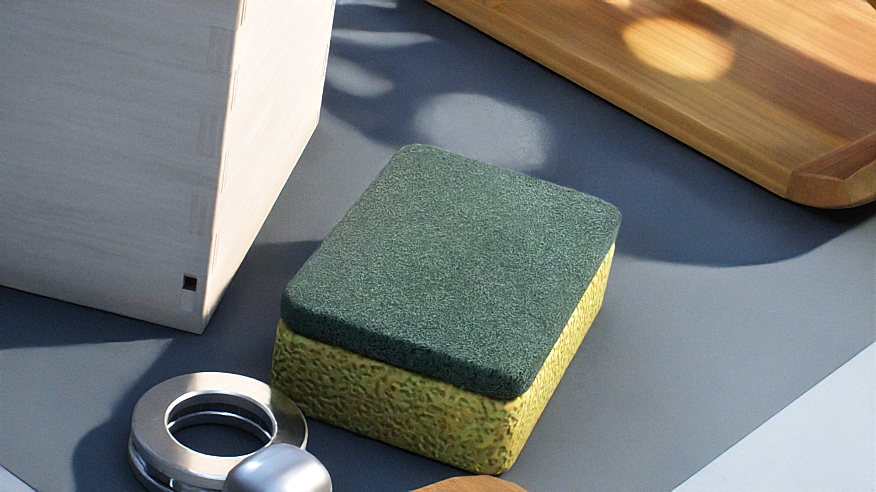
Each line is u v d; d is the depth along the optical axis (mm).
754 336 600
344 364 523
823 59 733
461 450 523
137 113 528
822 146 679
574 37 717
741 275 626
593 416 555
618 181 662
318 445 527
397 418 525
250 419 525
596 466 538
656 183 665
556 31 719
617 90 699
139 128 530
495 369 511
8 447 508
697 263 628
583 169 665
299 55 602
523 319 530
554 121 689
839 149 678
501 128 679
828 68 727
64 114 533
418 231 558
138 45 519
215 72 518
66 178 542
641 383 572
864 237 657
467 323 525
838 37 750
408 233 556
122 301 557
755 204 663
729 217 654
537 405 538
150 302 556
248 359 553
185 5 511
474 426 519
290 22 576
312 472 310
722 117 685
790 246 645
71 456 509
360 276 535
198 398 520
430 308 528
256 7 527
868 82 723
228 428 527
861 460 558
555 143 676
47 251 554
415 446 527
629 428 553
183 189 537
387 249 548
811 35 748
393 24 729
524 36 719
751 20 750
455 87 698
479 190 580
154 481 499
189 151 531
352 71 696
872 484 550
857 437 567
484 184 584
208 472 494
